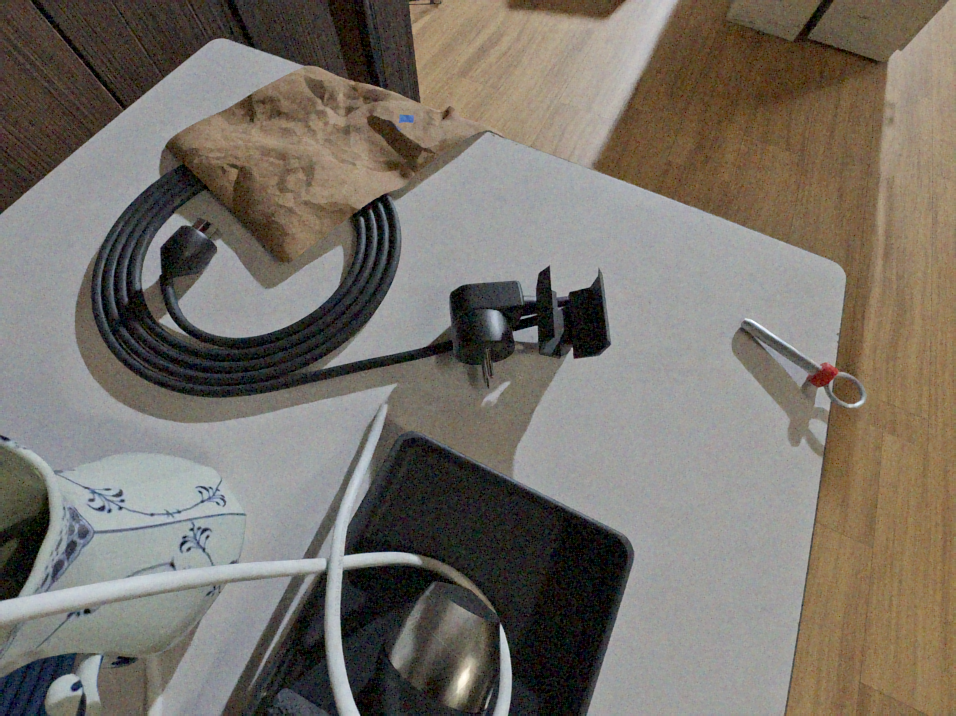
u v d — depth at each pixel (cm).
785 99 147.8
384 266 26.1
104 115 33.3
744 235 28.6
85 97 31.6
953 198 131.3
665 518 21.2
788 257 28.0
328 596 15.4
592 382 24.0
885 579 86.4
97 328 24.4
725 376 24.4
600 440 22.7
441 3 164.3
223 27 39.2
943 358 107.8
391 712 13.9
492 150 31.1
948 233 125.2
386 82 64.8
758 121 142.4
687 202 126.4
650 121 140.5
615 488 21.7
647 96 145.7
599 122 139.4
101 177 29.1
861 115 145.9
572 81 147.6
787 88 150.4
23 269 25.9
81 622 11.8
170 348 24.0
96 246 26.7
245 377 22.8
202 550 15.7
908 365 106.7
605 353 24.7
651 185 128.7
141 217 27.0
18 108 28.3
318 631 18.4
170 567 14.4
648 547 20.6
